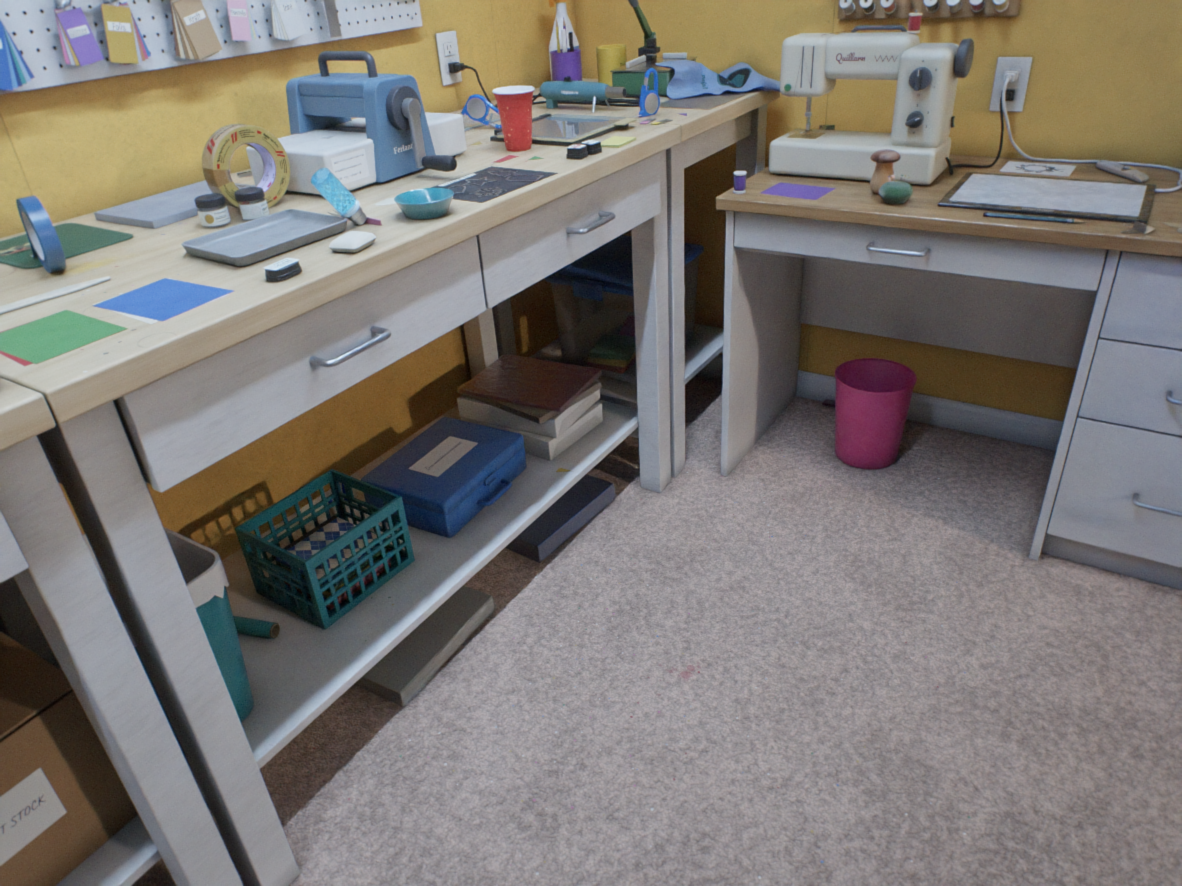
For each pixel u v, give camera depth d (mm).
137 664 998
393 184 1457
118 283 1083
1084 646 1638
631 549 1988
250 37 1535
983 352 2200
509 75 2238
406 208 1234
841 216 1718
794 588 1834
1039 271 1589
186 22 1430
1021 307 2098
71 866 1138
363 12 1767
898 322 2286
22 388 820
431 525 1741
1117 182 1726
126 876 1130
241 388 1011
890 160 1729
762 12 2137
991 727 1489
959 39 1933
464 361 2354
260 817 1228
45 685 1085
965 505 2053
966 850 1296
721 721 1538
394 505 1592
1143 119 1817
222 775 1149
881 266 1767
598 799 1414
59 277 1120
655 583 1878
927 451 2271
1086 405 1654
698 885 1275
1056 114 1899
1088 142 1890
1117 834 1303
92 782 1137
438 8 1974
